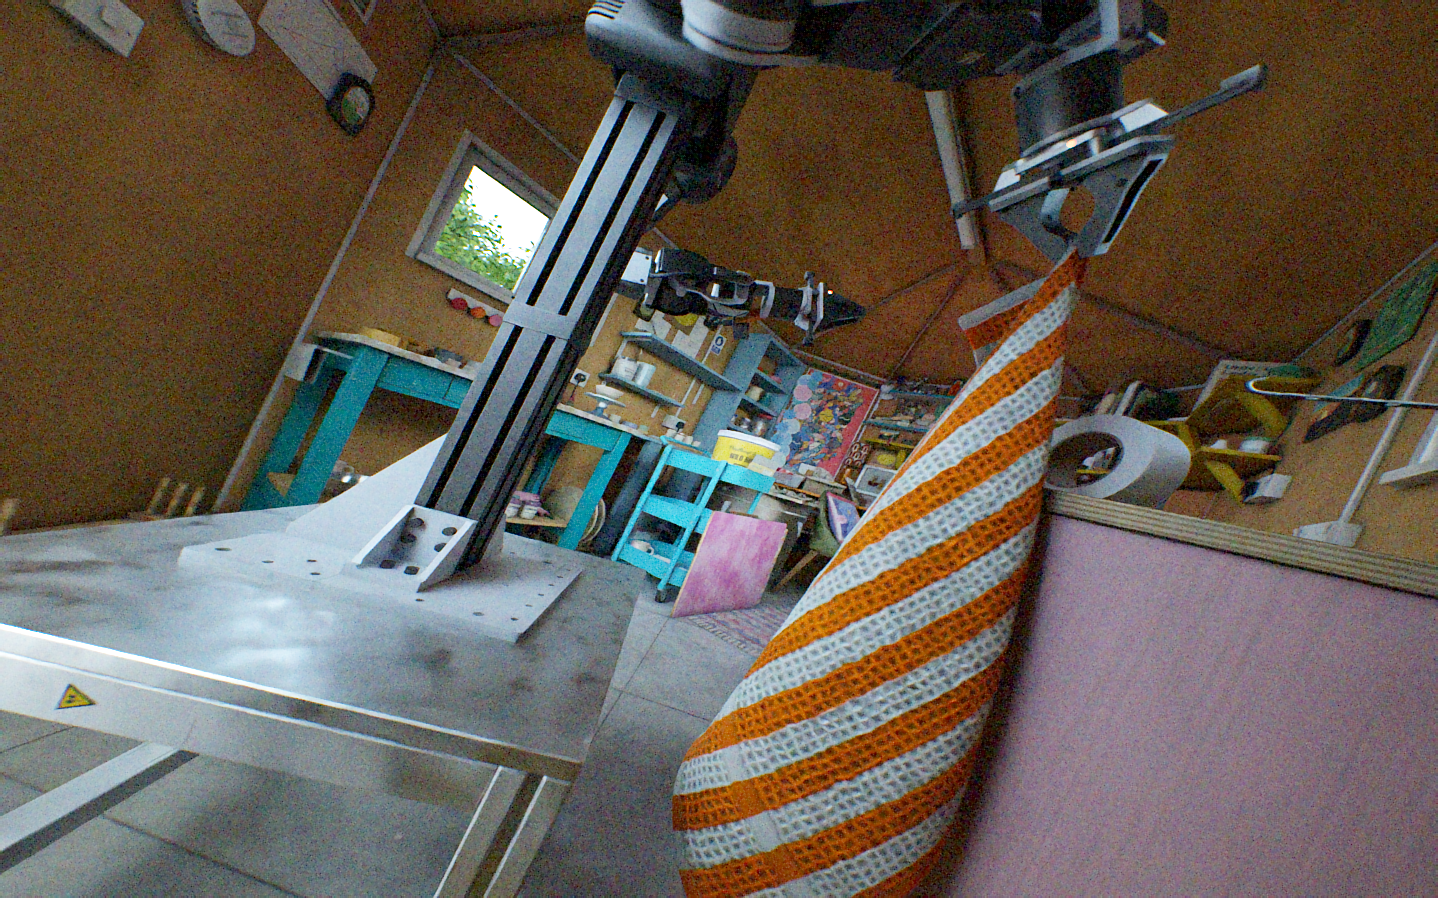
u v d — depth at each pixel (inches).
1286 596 10.02
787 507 88.71
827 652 11.70
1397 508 31.61
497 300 70.09
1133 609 11.31
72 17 28.41
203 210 40.26
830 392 133.26
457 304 65.20
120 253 36.36
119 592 10.59
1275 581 10.16
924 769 10.86
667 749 34.89
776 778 11.39
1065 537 12.43
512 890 9.40
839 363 132.82
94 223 34.15
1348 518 36.20
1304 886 8.92
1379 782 8.77
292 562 13.95
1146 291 71.69
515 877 9.39
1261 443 58.16
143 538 13.45
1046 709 11.70
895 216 76.74
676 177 22.51
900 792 10.84
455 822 23.79
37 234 31.73
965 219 71.98
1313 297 57.67
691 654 54.14
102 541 12.63
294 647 10.42
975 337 14.88
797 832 11.05
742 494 88.89
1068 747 11.29
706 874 11.51
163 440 46.35
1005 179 13.94
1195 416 74.65
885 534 12.16
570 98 60.94
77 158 31.81
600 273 16.32
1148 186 54.39
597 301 17.33
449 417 71.37
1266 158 45.18
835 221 79.19
